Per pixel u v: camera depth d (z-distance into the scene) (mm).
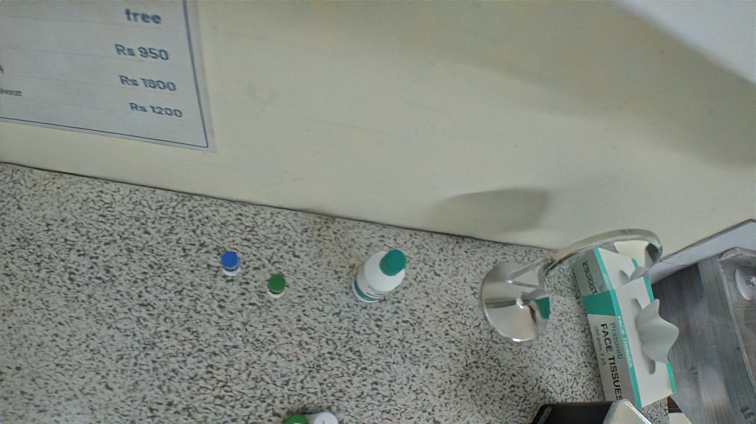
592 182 417
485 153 385
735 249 546
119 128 378
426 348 484
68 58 283
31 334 372
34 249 415
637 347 490
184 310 436
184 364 409
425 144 380
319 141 387
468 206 493
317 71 301
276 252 496
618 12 219
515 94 306
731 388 503
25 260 405
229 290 460
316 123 361
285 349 445
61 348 376
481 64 281
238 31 266
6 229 413
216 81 315
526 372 499
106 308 412
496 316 515
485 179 431
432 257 545
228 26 262
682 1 50
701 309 597
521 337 511
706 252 577
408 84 307
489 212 505
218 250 478
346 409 429
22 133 389
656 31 224
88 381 370
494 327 511
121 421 362
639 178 399
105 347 393
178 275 452
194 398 395
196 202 499
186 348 418
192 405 391
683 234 529
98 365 382
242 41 275
